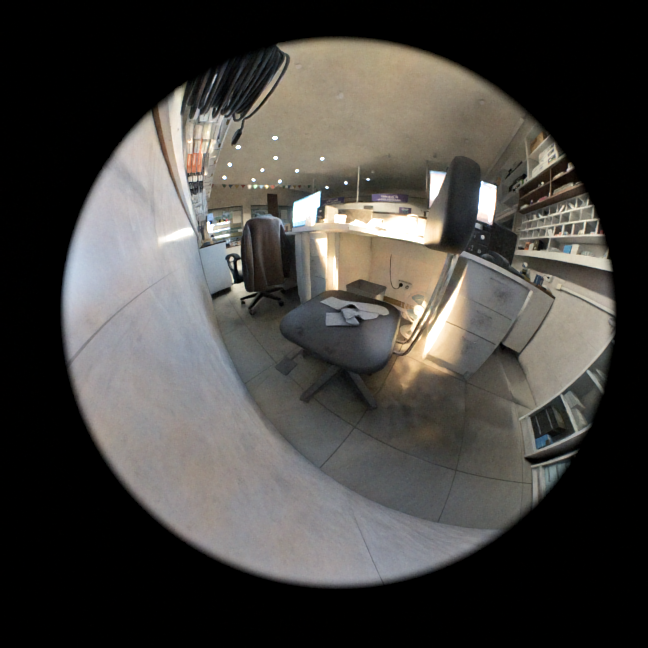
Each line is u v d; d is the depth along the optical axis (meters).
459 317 0.535
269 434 0.269
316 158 2.542
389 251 1.103
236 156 1.415
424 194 3.912
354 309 0.508
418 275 1.101
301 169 3.230
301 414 0.503
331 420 0.491
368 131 1.193
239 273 1.054
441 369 0.710
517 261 0.744
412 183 3.500
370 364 0.319
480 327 0.459
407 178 3.210
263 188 4.137
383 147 1.724
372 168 3.060
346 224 0.434
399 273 1.216
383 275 1.335
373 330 0.420
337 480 0.245
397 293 1.320
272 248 0.987
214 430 0.078
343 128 1.163
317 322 0.441
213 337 0.461
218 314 1.145
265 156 1.911
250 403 0.387
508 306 0.314
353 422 0.484
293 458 0.226
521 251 0.562
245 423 0.190
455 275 0.607
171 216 0.127
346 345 0.365
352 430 0.450
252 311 1.158
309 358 0.814
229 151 1.093
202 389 0.122
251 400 0.448
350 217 0.992
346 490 0.183
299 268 1.183
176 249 0.190
